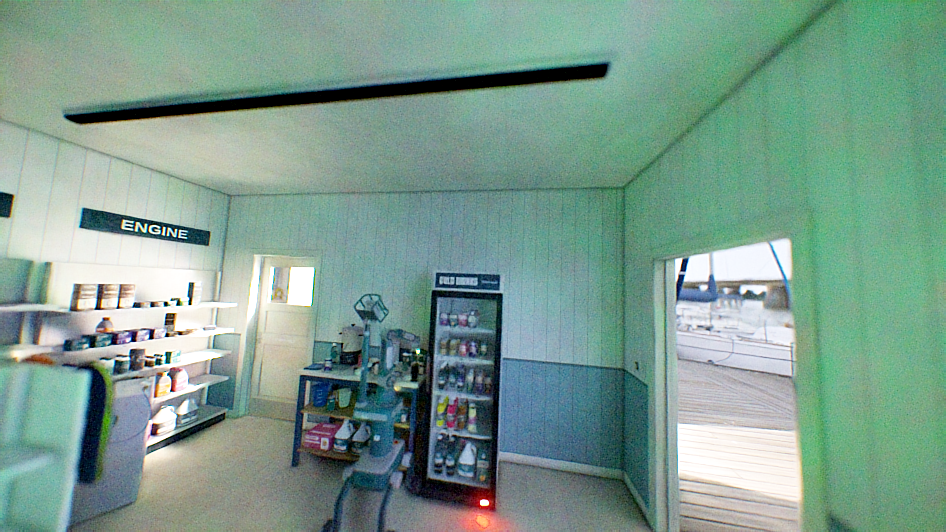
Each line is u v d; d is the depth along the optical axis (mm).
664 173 1857
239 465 2287
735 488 2279
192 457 2360
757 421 3549
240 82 1382
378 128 1740
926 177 677
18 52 1253
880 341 750
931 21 677
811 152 941
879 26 774
